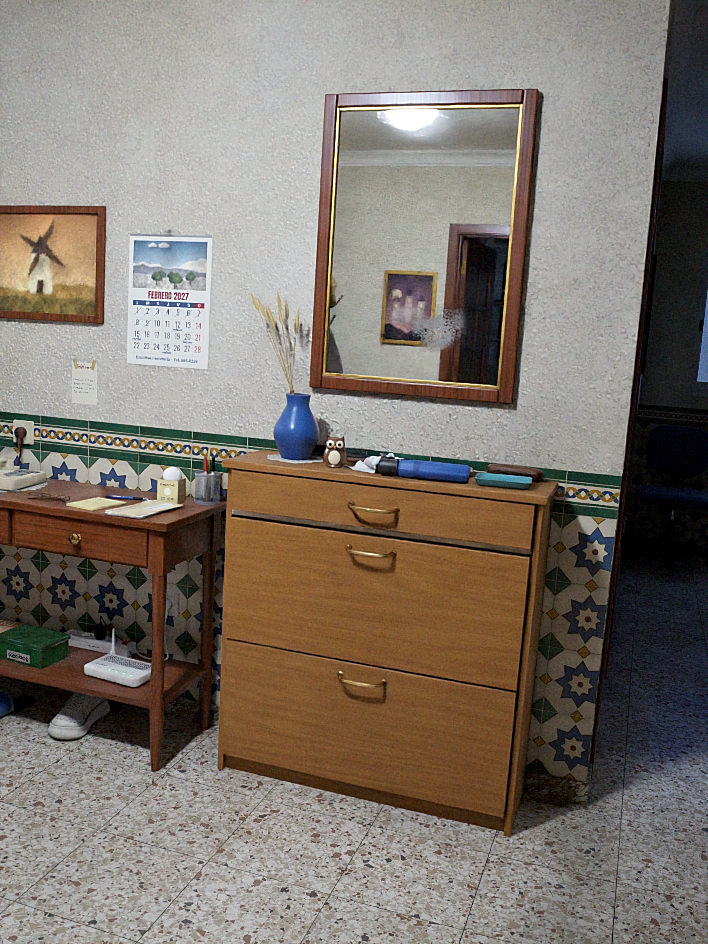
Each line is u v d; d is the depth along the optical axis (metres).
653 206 2.437
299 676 2.490
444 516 2.290
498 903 2.078
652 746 2.967
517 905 2.074
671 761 2.863
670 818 2.506
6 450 3.073
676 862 2.285
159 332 2.806
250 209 2.656
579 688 2.523
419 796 2.419
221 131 2.653
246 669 2.544
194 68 2.655
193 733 2.863
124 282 2.830
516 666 2.280
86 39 2.761
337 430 2.659
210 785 2.543
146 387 2.855
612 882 2.185
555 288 2.398
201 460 2.825
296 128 2.576
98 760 2.642
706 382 5.753
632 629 4.219
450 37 2.398
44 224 2.891
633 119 2.276
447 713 2.360
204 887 2.070
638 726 3.122
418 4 2.414
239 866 2.162
